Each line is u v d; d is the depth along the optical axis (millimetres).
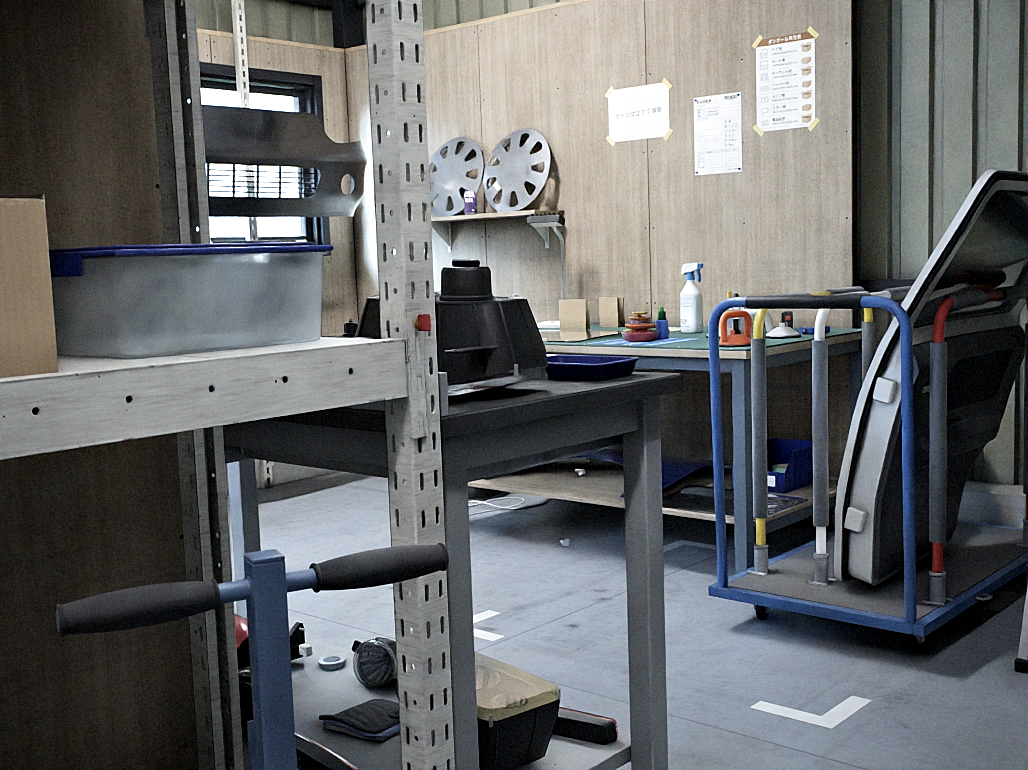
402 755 1603
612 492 4179
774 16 4327
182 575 1981
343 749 2149
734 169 4503
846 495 3138
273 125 5074
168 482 1953
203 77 5317
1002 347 3471
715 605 3528
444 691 1611
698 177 4613
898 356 3013
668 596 3636
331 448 1835
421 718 1569
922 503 3333
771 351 3642
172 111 1803
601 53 4856
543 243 5169
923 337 3121
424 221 1522
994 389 3554
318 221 5844
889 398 3022
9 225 1159
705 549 4187
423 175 1520
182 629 1986
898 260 4287
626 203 4853
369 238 5914
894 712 2681
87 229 1825
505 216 5050
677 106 4642
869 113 4283
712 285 4623
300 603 3703
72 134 1800
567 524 4649
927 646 3109
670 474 4228
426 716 1568
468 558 1702
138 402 1226
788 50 4304
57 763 1830
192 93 1827
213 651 1904
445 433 1612
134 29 1869
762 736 2575
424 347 1533
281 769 1062
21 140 1741
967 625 3266
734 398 3592
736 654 3098
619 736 2162
